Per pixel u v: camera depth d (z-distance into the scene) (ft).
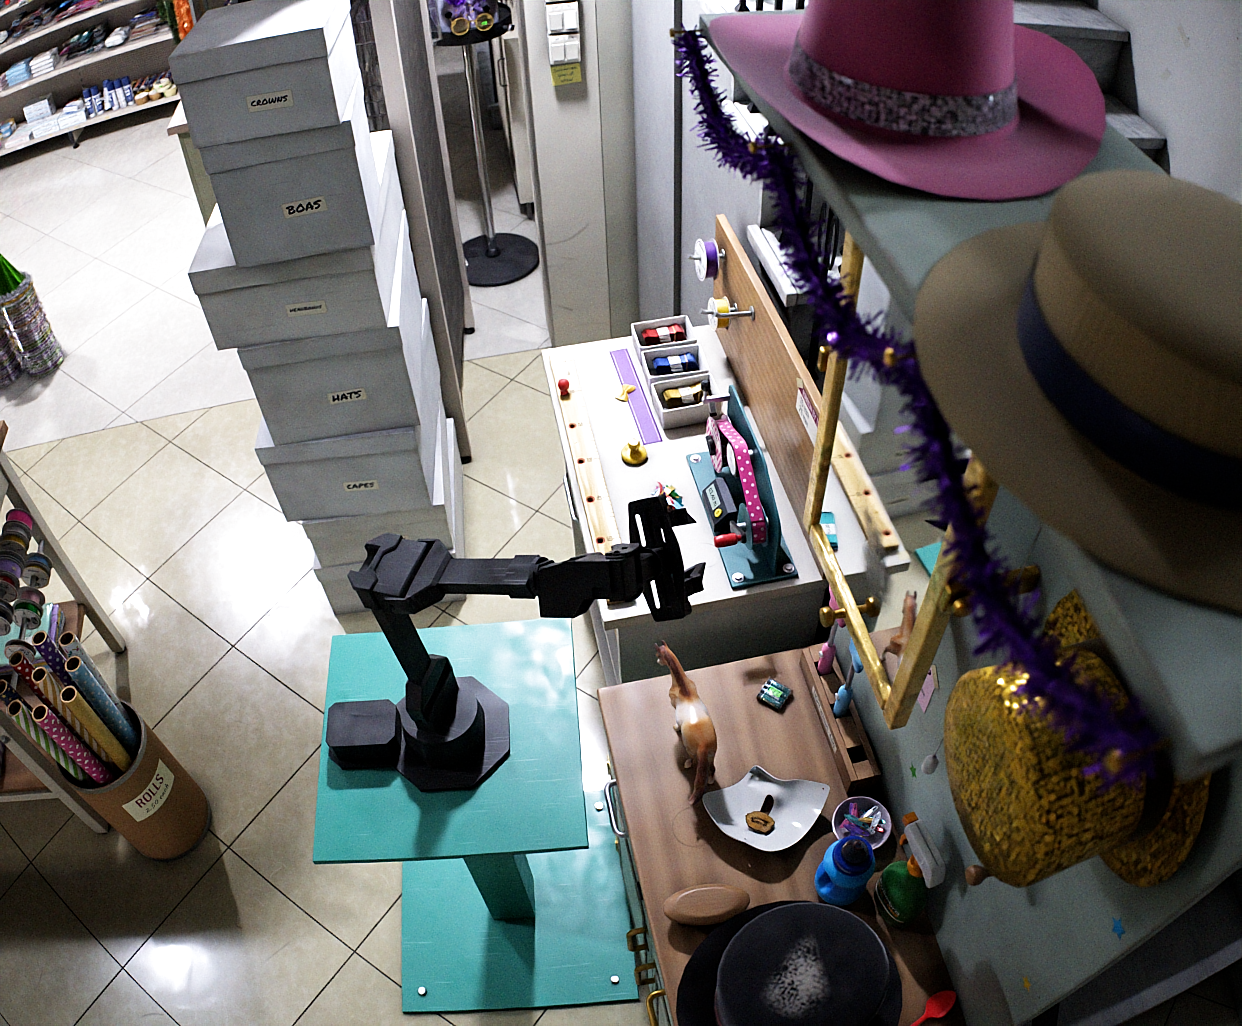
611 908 6.959
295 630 8.779
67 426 10.845
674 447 6.126
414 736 4.688
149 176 15.316
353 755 4.830
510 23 10.198
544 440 10.419
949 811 3.862
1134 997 5.691
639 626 5.412
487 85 15.769
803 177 5.718
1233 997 5.978
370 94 9.080
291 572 9.250
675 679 4.709
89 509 9.879
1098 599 1.215
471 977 6.582
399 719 4.954
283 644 8.671
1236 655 1.112
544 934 6.820
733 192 6.364
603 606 5.306
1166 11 5.375
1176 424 1.220
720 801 4.668
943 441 1.544
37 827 7.262
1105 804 2.136
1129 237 1.314
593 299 10.521
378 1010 6.415
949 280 1.646
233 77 4.992
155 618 8.869
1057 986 2.972
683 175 7.712
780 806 4.660
